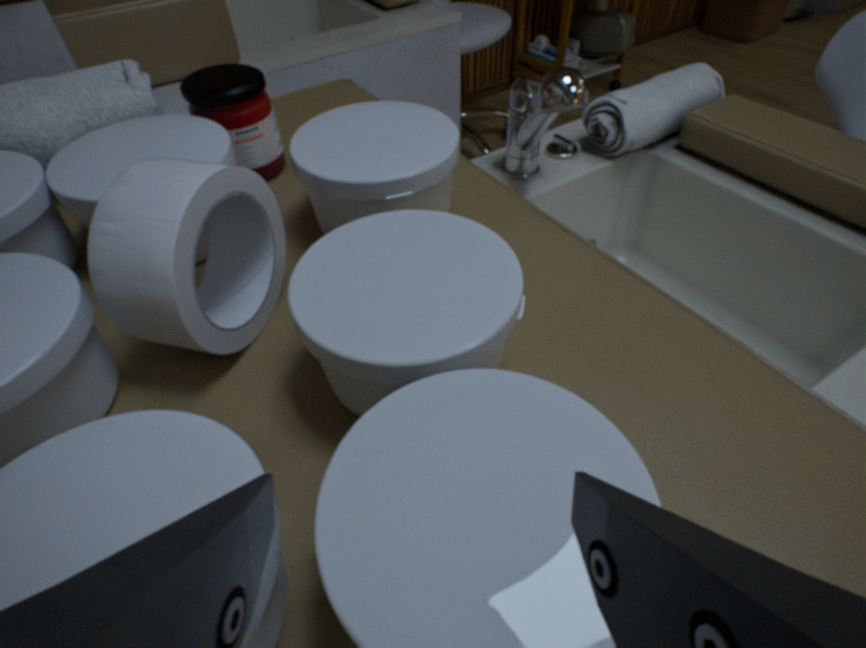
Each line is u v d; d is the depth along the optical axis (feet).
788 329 2.462
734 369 1.012
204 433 0.687
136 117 1.458
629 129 2.535
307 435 0.945
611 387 0.981
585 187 2.663
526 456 0.633
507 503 0.594
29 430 0.852
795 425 0.920
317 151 1.177
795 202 2.362
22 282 0.915
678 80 2.672
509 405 0.687
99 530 0.598
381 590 0.539
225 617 0.235
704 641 0.198
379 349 0.769
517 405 0.687
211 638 0.224
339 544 0.574
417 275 0.872
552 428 0.661
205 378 1.045
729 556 0.208
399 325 0.796
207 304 1.115
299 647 0.714
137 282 0.862
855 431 0.920
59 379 0.861
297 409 0.986
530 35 7.836
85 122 1.412
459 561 0.552
